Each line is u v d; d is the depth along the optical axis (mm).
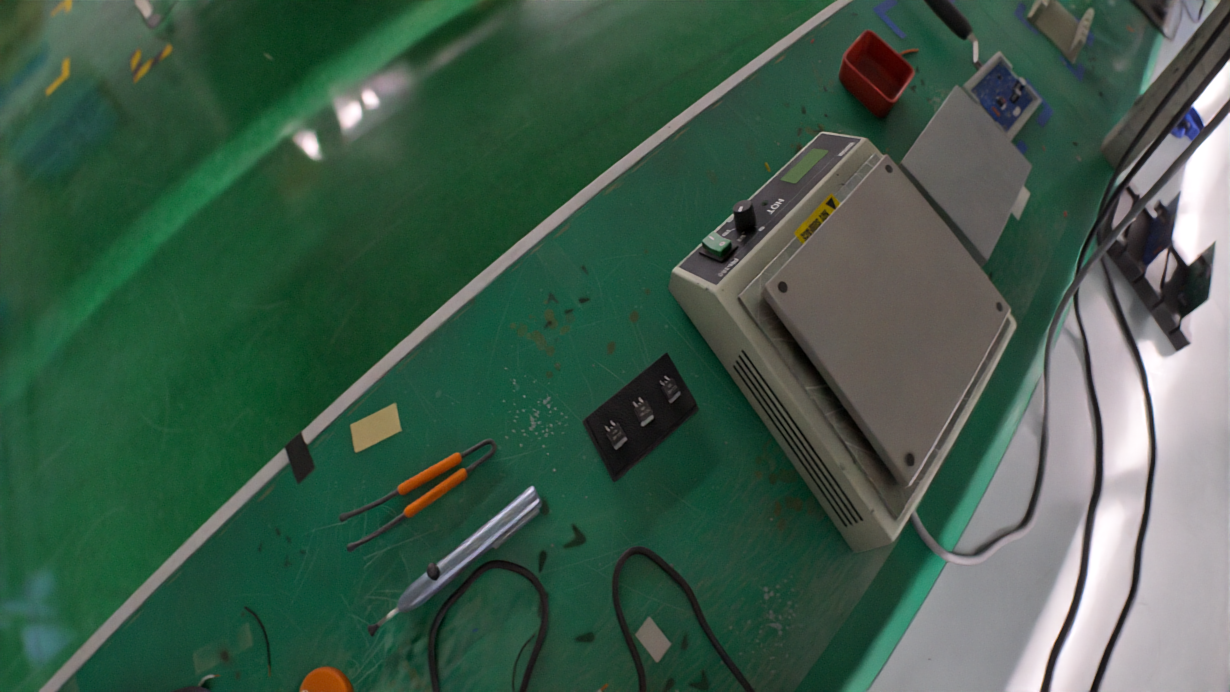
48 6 1798
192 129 1474
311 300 1269
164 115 1498
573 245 423
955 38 558
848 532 332
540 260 417
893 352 311
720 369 391
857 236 341
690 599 329
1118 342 418
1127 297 439
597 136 1487
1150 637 316
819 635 325
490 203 1392
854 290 326
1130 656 312
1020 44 572
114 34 1676
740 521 352
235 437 1128
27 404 1099
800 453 342
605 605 329
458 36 1626
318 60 1583
